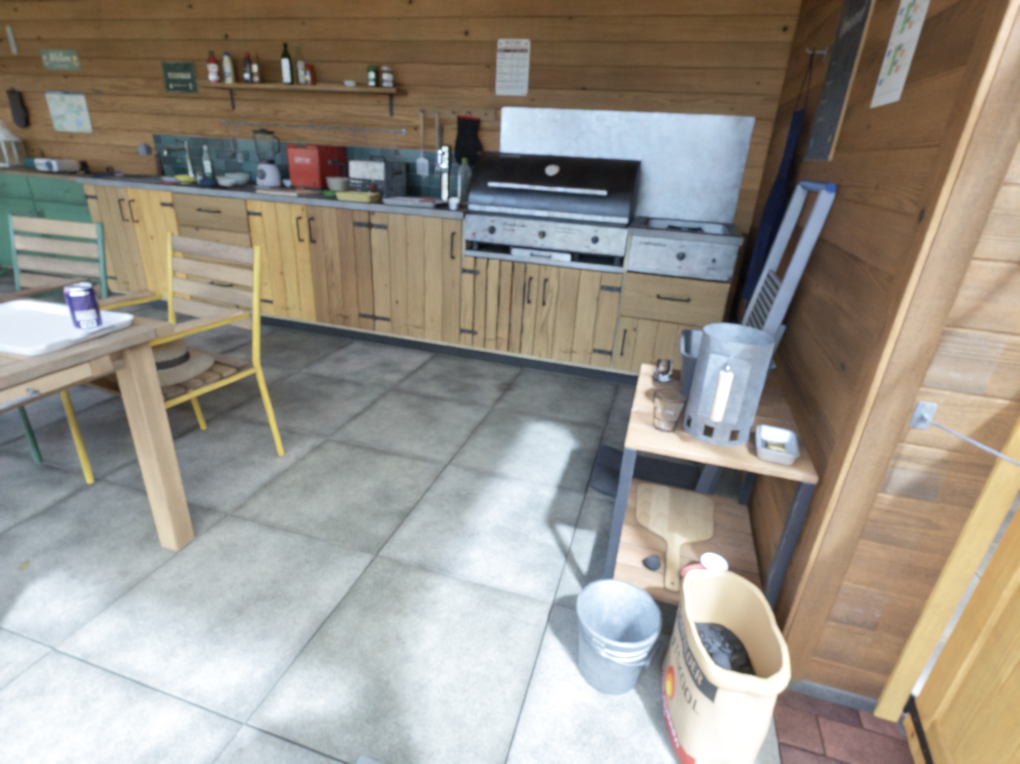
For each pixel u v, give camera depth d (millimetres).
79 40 4099
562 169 2912
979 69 853
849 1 1756
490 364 3383
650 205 3326
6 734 1183
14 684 1289
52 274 4591
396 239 3213
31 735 1184
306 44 3595
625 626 1449
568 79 3208
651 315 2929
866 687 1324
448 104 3467
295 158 3511
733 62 2937
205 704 1270
